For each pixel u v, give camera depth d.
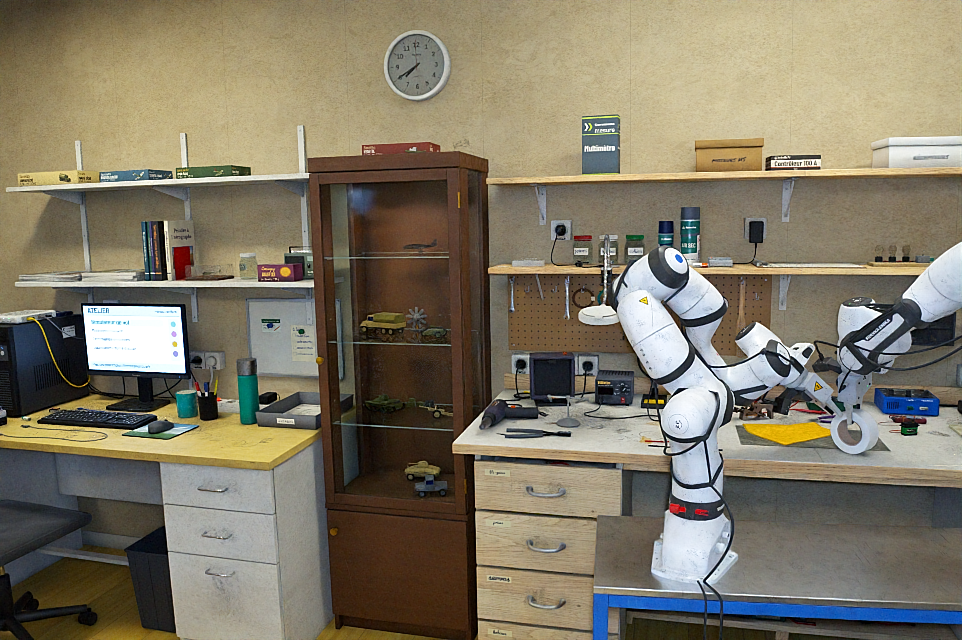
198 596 2.462
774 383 1.809
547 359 2.502
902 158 2.175
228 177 2.692
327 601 2.723
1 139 3.230
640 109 2.550
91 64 3.061
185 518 2.429
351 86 2.794
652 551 1.685
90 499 3.388
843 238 2.447
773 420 2.286
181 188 2.985
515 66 2.633
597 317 2.098
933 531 1.737
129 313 2.957
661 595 1.508
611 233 2.634
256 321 3.024
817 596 1.461
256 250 2.990
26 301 3.319
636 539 1.750
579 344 2.684
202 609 2.466
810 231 2.470
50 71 3.117
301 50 2.823
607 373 2.587
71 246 3.214
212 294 3.069
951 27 2.278
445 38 2.681
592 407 2.491
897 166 2.181
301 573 2.525
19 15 3.118
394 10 2.712
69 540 3.322
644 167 2.574
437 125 2.734
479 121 2.693
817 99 2.407
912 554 1.624
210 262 3.050
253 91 2.896
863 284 2.452
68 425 2.733
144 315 2.940
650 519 1.863
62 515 2.613
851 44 2.357
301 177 2.621
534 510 2.125
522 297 2.711
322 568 2.681
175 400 3.106
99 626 2.717
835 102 2.394
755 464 1.925
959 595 1.439
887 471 1.846
